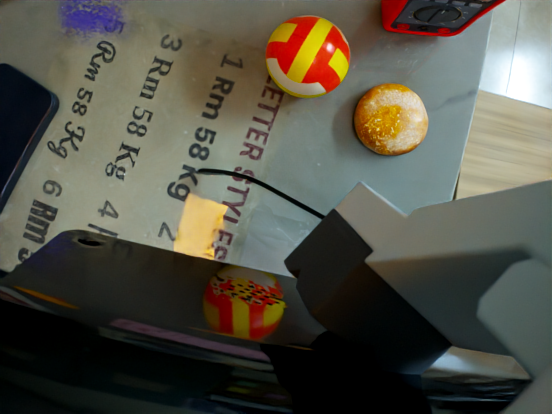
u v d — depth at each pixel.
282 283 0.083
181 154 0.388
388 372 0.055
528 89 1.270
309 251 0.060
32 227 0.384
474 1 0.307
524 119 0.526
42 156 0.383
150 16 0.384
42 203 0.384
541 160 0.528
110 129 0.385
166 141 0.387
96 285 0.057
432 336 0.054
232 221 0.390
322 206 0.393
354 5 0.391
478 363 0.064
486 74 1.264
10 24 0.379
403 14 0.346
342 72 0.342
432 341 0.055
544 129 0.527
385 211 0.052
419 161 0.396
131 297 0.057
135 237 0.388
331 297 0.050
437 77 0.395
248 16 0.388
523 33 1.267
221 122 0.388
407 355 0.055
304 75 0.332
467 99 0.396
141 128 0.386
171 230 0.389
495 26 1.262
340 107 0.392
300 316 0.067
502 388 0.057
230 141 0.389
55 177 0.384
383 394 0.051
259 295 0.072
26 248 0.384
